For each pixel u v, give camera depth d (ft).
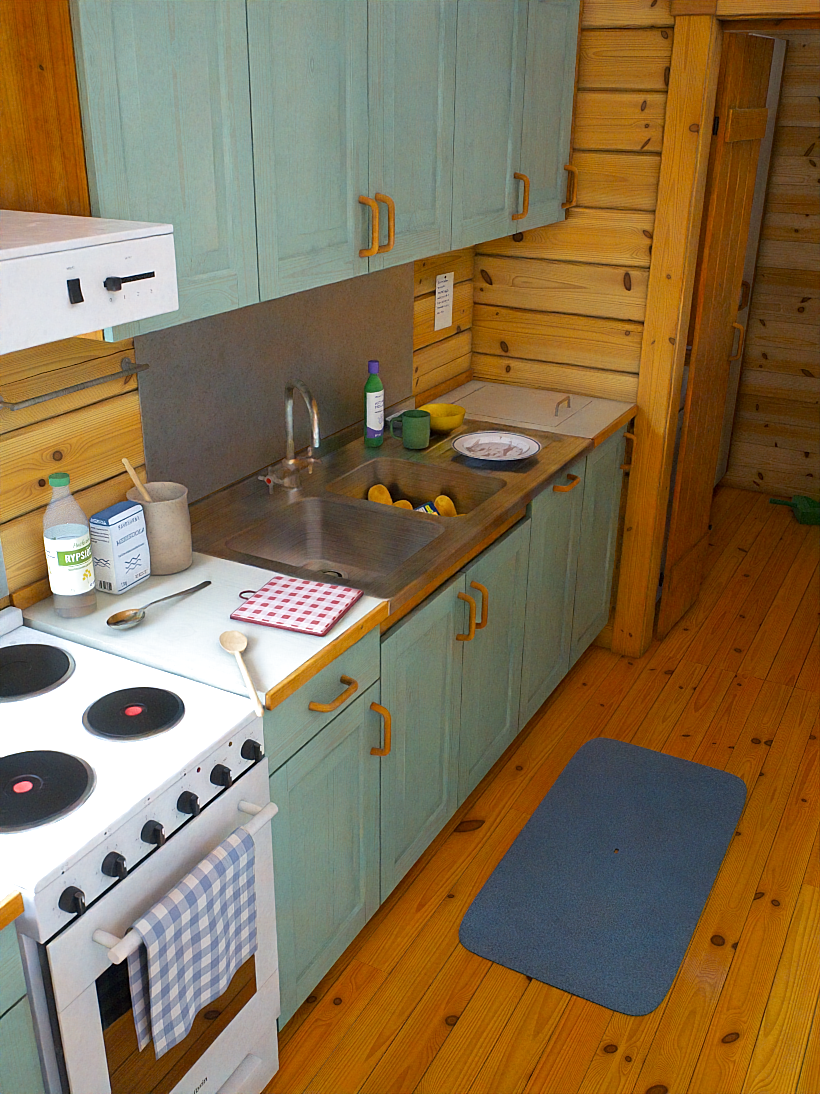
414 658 7.461
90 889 4.722
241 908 5.422
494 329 11.562
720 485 17.414
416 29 7.393
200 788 5.332
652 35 9.766
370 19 6.859
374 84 7.056
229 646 6.149
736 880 8.713
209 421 7.889
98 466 6.975
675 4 9.506
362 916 7.558
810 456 16.557
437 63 7.791
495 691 9.109
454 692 8.254
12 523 6.445
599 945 8.007
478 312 11.583
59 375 6.515
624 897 8.486
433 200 8.150
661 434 11.008
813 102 14.831
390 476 9.438
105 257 4.527
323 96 6.582
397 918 8.271
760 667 11.934
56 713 5.559
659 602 13.417
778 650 12.338
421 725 7.813
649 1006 7.481
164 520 6.911
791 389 16.340
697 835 9.201
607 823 9.338
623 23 9.849
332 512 8.431
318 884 6.835
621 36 9.897
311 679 6.196
